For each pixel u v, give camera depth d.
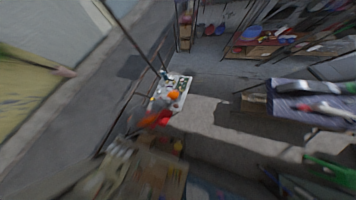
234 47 1.809
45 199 0.475
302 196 0.842
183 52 2.271
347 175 0.788
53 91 2.487
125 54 2.778
